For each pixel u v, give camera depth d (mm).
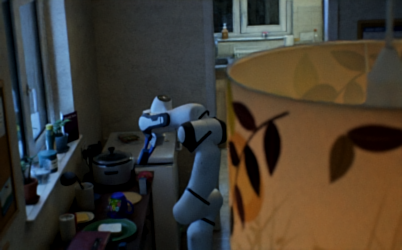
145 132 3145
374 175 472
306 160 494
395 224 477
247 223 564
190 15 4887
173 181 4520
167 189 4531
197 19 4895
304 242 512
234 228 597
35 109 3508
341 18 4882
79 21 4373
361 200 480
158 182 4519
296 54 711
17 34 3344
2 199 2593
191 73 5002
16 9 3343
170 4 4868
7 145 2689
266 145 519
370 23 4880
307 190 499
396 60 576
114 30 4922
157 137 3295
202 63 4981
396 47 716
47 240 3314
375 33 4898
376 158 468
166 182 4518
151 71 5001
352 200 483
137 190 3980
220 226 5326
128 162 4008
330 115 474
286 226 521
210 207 2903
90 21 4789
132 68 4996
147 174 4011
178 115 2940
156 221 4594
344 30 4905
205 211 2883
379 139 464
